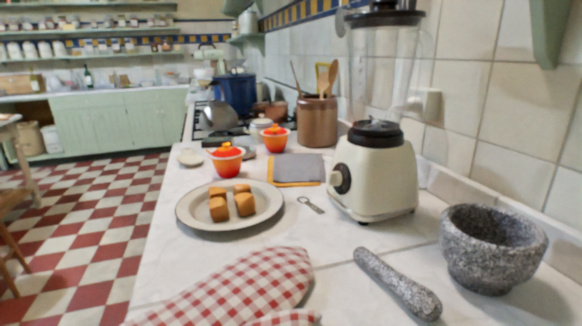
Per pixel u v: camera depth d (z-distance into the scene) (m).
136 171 3.326
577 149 0.425
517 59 0.492
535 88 0.471
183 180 0.818
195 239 0.557
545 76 0.454
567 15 0.411
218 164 0.789
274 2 1.929
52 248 2.021
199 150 1.064
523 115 0.495
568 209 0.446
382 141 0.551
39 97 3.308
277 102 1.413
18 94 3.441
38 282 1.713
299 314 0.366
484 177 0.584
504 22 0.505
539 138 0.475
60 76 3.719
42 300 1.583
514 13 0.487
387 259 0.487
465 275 0.402
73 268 1.823
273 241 0.544
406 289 0.384
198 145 1.122
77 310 1.516
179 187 0.776
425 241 0.528
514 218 0.430
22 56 3.425
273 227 0.587
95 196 2.763
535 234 0.389
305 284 0.417
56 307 1.536
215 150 0.811
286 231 0.573
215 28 4.011
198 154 1.023
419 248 0.510
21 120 3.743
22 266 1.741
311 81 1.454
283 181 0.769
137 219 2.352
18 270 1.815
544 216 0.463
